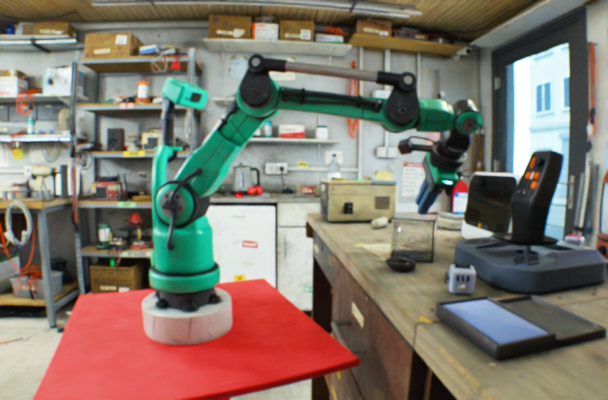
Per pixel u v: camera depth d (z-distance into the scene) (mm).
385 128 505
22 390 1452
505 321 329
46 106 2557
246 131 525
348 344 663
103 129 2659
